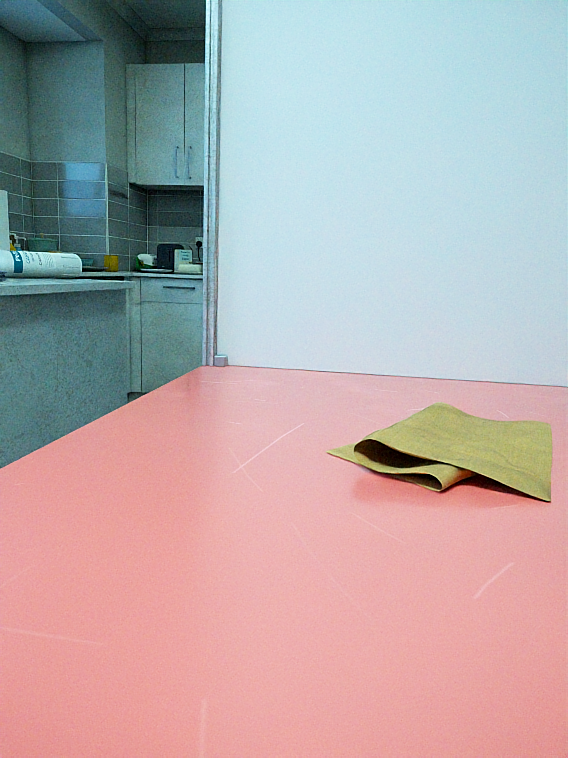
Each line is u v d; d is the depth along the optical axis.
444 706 0.222
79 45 3.301
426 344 0.926
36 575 0.303
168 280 3.489
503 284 0.891
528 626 0.275
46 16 2.984
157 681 0.229
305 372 0.944
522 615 0.284
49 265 1.510
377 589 0.302
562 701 0.227
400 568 0.325
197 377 0.866
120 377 1.618
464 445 0.526
